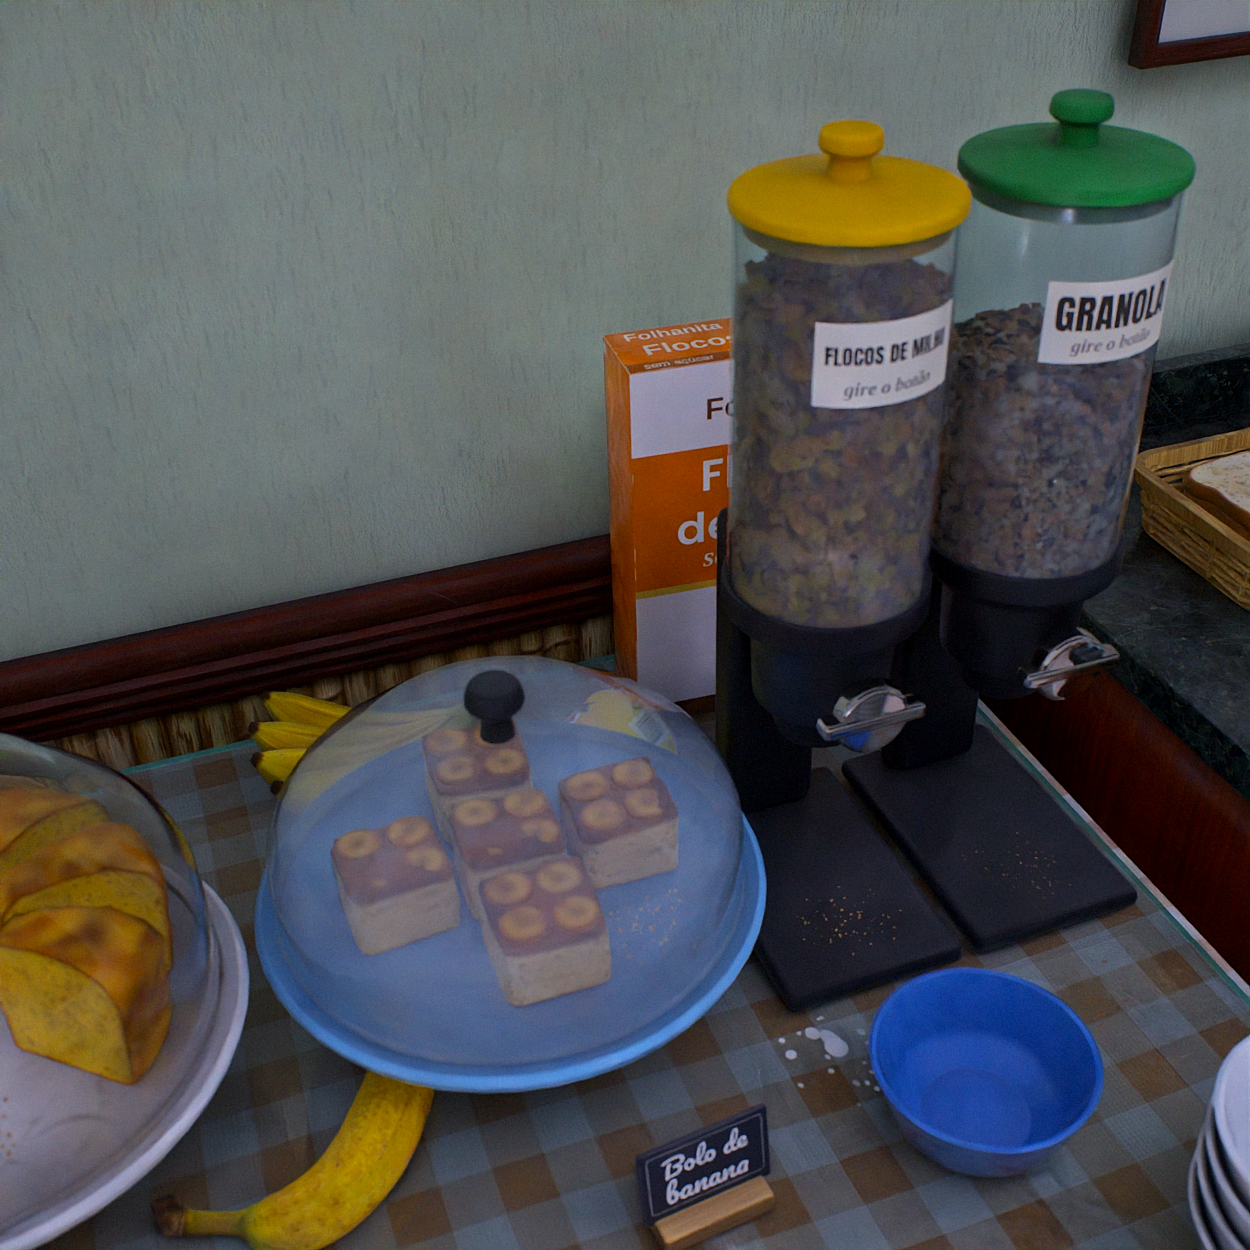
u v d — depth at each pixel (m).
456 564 1.074
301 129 0.876
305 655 1.047
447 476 1.034
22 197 0.842
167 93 0.840
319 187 0.898
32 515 0.944
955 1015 0.797
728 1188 0.730
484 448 1.032
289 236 0.907
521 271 0.972
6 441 0.913
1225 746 0.874
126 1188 0.654
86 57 0.816
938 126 1.023
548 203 0.954
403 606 1.052
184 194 0.872
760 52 0.950
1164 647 0.945
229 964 0.756
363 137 0.891
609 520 1.101
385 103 0.885
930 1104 0.776
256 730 0.979
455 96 0.897
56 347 0.893
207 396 0.942
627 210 0.975
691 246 1.006
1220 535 0.966
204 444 0.959
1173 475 1.069
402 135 0.899
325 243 0.917
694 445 0.938
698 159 0.974
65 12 0.801
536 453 1.049
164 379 0.927
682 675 1.038
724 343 0.932
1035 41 1.014
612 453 0.976
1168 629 0.961
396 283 0.947
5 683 0.979
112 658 0.998
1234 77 1.087
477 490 1.048
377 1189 0.724
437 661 1.109
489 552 1.079
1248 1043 0.668
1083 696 1.027
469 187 0.930
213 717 1.066
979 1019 0.797
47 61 0.810
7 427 0.908
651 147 0.958
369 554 1.045
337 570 1.043
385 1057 0.703
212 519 0.989
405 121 0.895
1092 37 1.028
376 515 1.030
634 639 1.015
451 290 0.962
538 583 1.082
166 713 1.040
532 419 1.033
